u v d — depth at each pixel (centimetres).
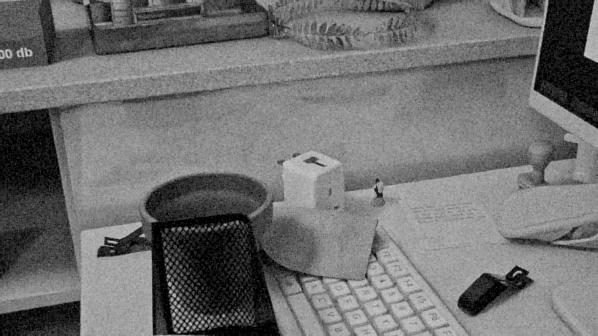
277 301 66.2
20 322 127.8
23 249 99.6
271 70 80.5
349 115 86.8
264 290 51.9
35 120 135.3
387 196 86.3
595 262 72.8
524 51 87.5
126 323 66.1
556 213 73.9
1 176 120.1
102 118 79.5
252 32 88.0
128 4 90.7
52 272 94.4
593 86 66.0
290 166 77.2
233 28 87.2
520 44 87.0
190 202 70.2
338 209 79.3
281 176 87.7
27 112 134.4
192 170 84.5
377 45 84.6
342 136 87.6
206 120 82.5
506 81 90.3
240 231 60.4
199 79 78.9
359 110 86.8
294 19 96.0
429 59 84.8
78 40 89.8
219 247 60.8
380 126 88.4
